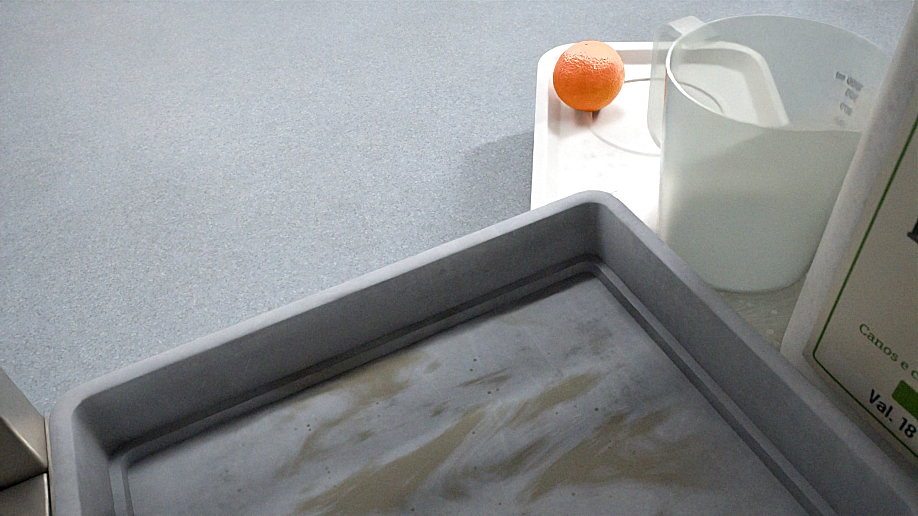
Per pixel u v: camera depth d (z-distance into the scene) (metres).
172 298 0.781
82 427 0.374
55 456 0.348
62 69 1.162
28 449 0.399
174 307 0.772
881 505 0.318
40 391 0.705
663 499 0.370
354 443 0.406
